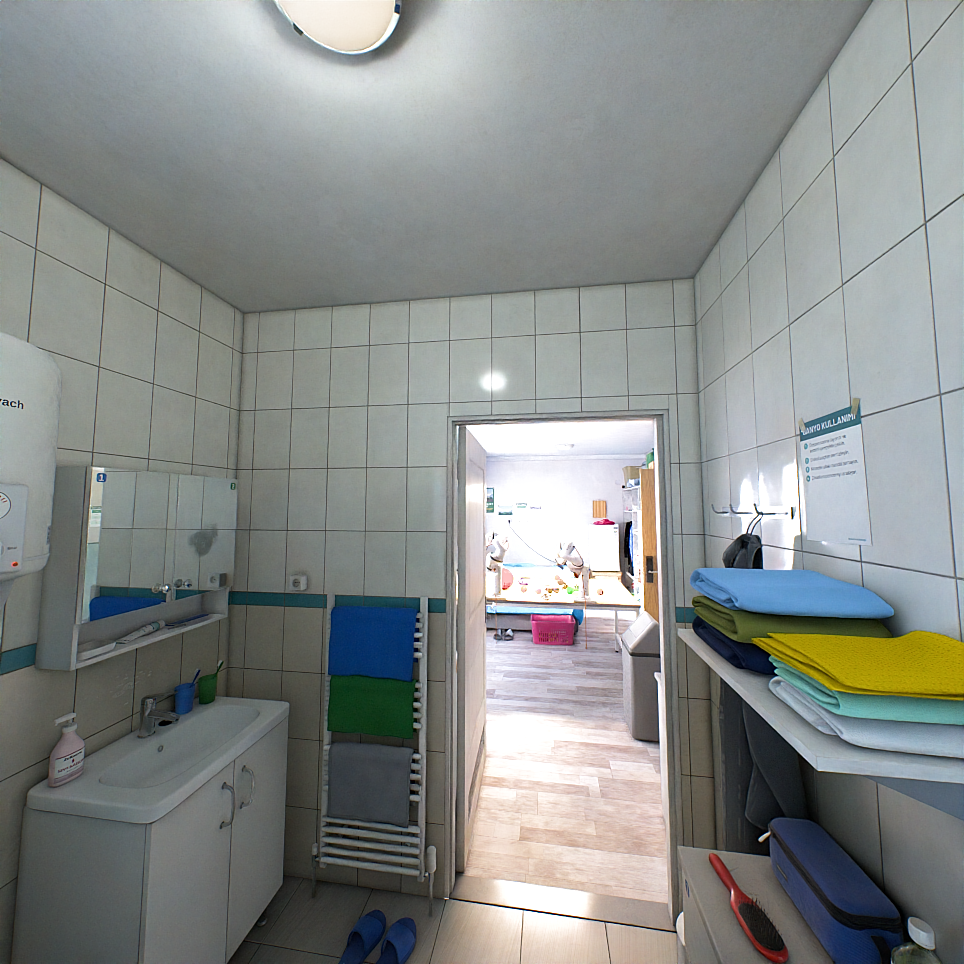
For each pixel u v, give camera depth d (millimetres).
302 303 2044
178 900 1238
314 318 2088
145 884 1147
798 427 1077
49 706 1294
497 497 8206
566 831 2154
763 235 1238
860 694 548
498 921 1686
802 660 606
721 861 974
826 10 837
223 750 1428
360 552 1956
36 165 1219
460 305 1973
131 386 1562
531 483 8124
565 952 1569
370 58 927
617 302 1860
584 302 1883
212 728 1715
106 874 1166
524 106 1038
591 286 1884
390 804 1731
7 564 845
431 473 1933
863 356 855
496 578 3912
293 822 1907
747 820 1101
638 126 1093
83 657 1290
